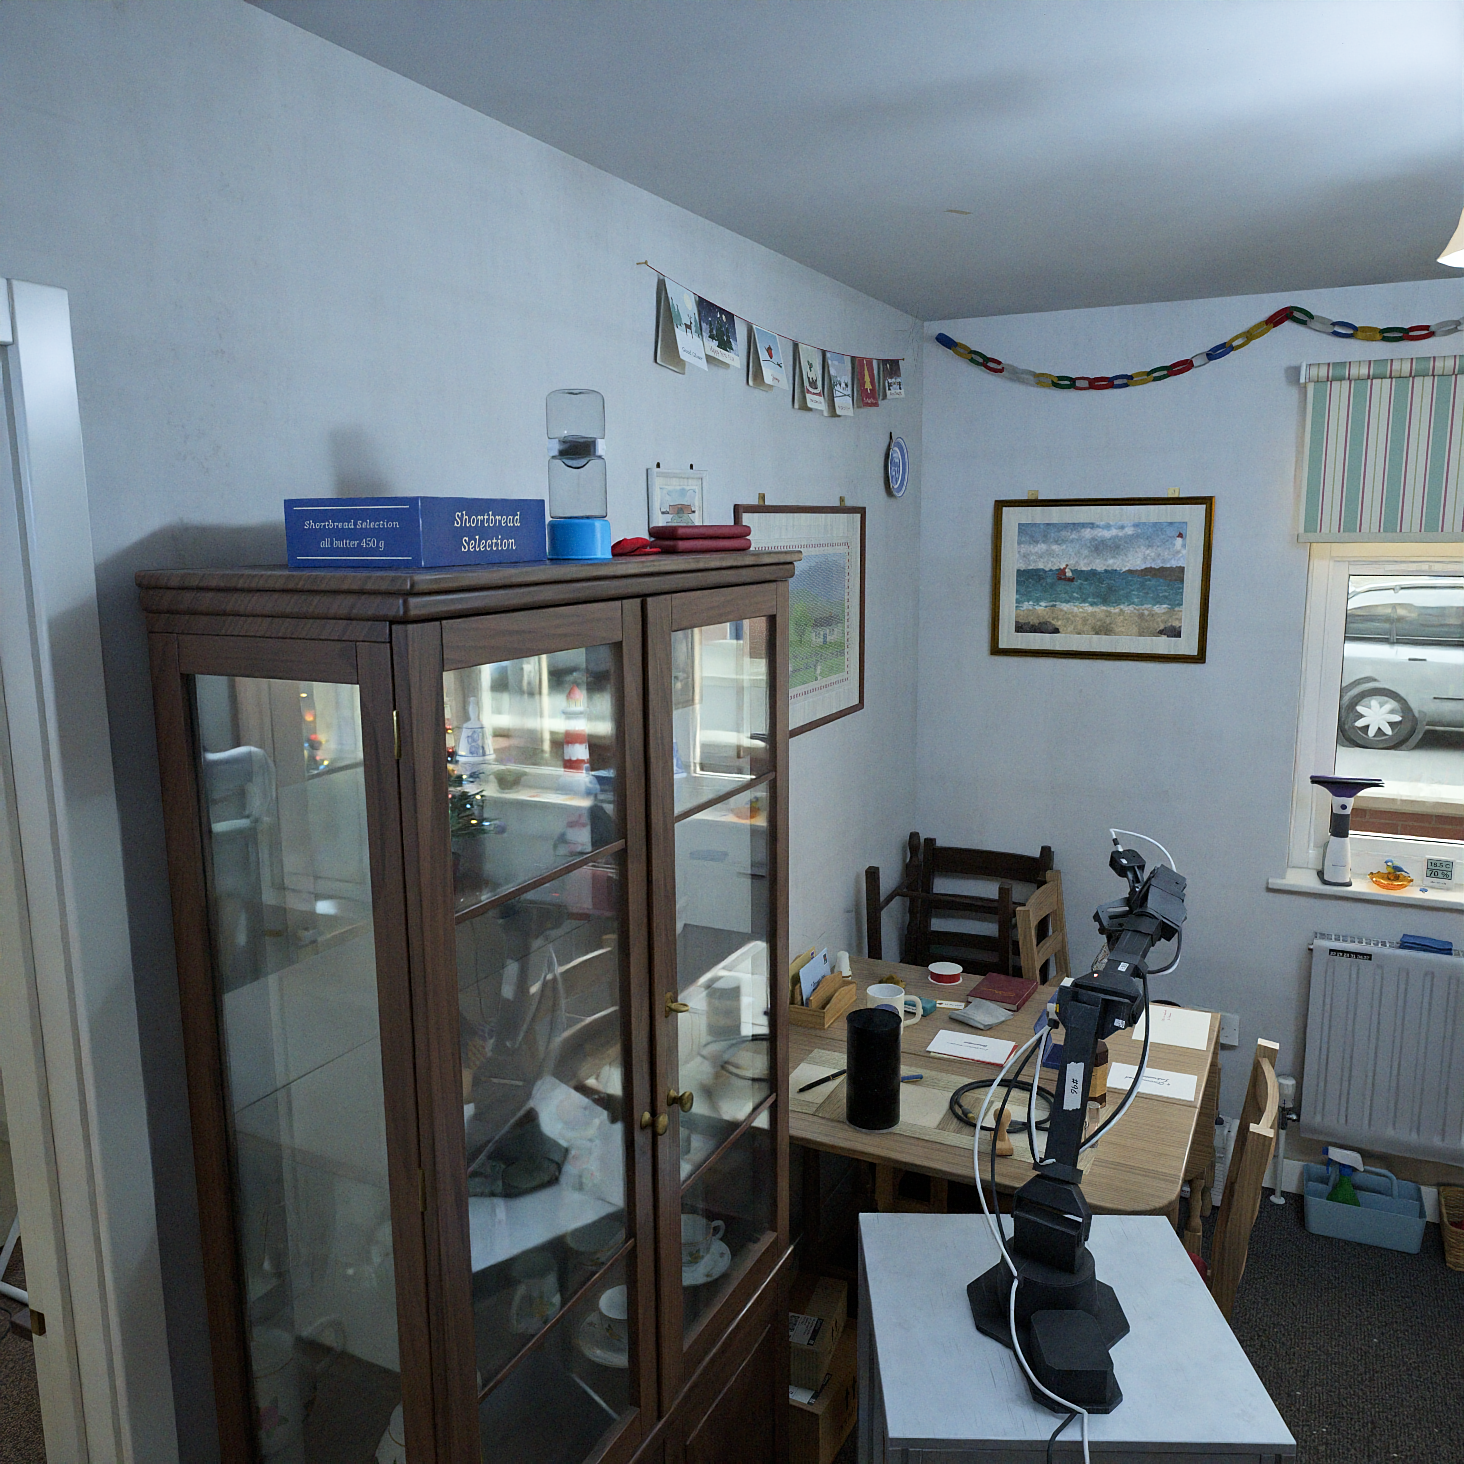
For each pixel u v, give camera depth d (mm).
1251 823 3291
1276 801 3254
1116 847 2075
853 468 3045
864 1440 1952
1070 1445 1450
